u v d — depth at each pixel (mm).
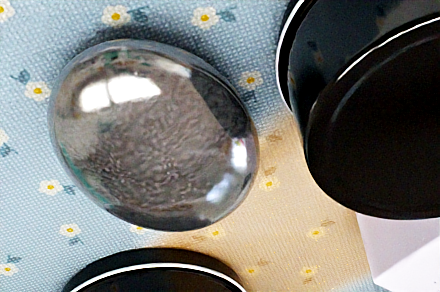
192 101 204
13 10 206
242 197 237
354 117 191
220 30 219
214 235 287
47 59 219
